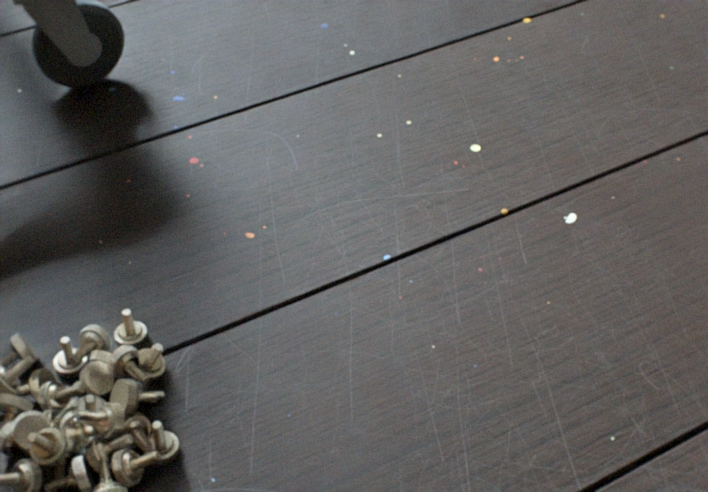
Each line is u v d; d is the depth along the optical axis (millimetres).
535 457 588
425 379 631
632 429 602
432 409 613
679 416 609
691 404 616
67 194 762
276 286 690
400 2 971
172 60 897
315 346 651
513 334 658
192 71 884
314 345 651
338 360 642
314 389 625
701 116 834
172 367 638
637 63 893
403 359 643
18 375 608
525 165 787
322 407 615
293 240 724
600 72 882
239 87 866
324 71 884
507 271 701
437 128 822
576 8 963
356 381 629
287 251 715
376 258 710
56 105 846
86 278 696
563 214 745
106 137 814
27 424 571
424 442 596
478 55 902
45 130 821
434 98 854
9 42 919
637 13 956
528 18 952
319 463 585
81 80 854
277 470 581
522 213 746
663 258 711
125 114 837
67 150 801
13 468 564
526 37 925
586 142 808
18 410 595
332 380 630
